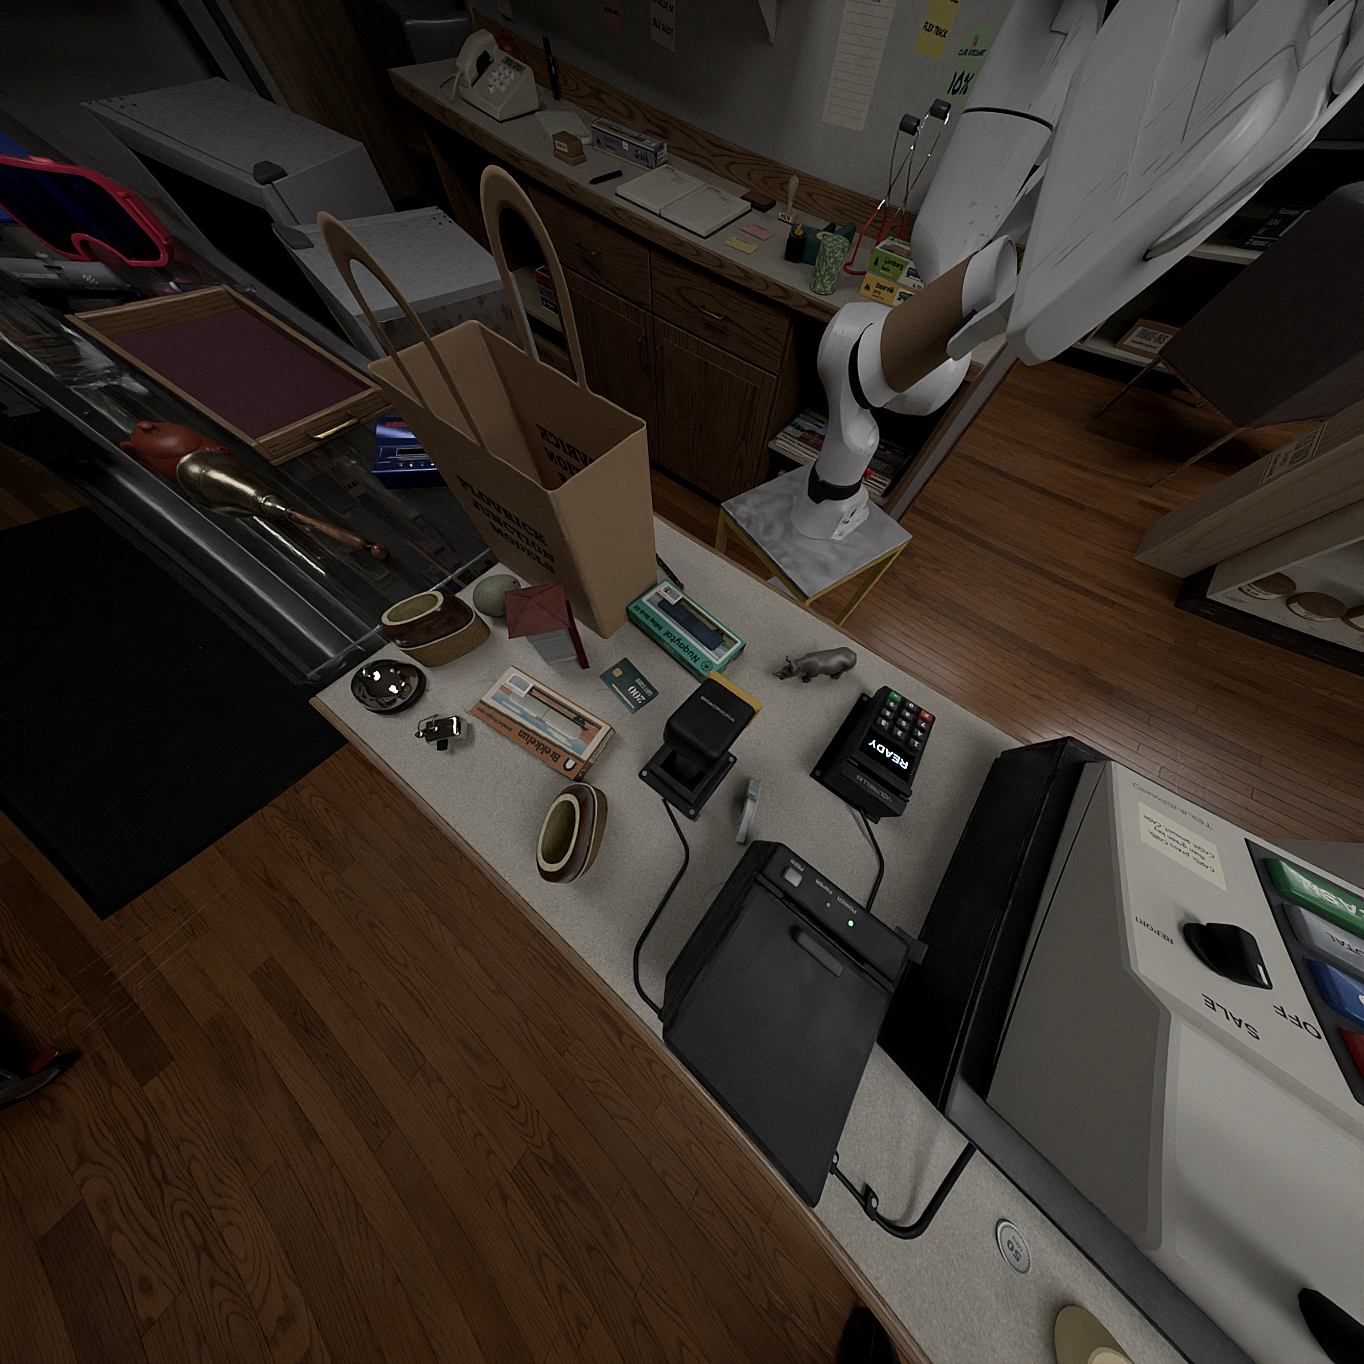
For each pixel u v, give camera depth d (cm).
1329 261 172.0
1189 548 181.3
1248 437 233.7
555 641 49.8
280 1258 93.9
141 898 118.5
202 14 230.0
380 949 114.6
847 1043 28.7
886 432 154.3
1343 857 101.5
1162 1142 22.8
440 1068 105.0
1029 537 198.2
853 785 42.9
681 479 201.4
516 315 37.1
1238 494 166.8
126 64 223.0
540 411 45.8
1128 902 30.5
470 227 172.6
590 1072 105.6
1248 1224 22.0
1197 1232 21.7
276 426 66.0
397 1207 96.2
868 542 92.0
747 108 122.1
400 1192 97.0
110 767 132.1
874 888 44.7
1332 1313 20.8
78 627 151.7
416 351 39.4
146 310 71.8
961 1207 35.6
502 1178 98.0
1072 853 36.0
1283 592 166.2
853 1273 33.8
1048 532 200.1
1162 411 243.5
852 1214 34.9
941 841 47.6
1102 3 41.3
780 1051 28.3
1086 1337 32.9
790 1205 34.8
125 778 131.1
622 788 48.4
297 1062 105.0
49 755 133.3
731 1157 100.9
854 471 76.3
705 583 62.5
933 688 56.5
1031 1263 34.7
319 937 115.4
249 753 135.5
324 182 126.5
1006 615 177.1
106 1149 100.1
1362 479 149.1
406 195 305.2
